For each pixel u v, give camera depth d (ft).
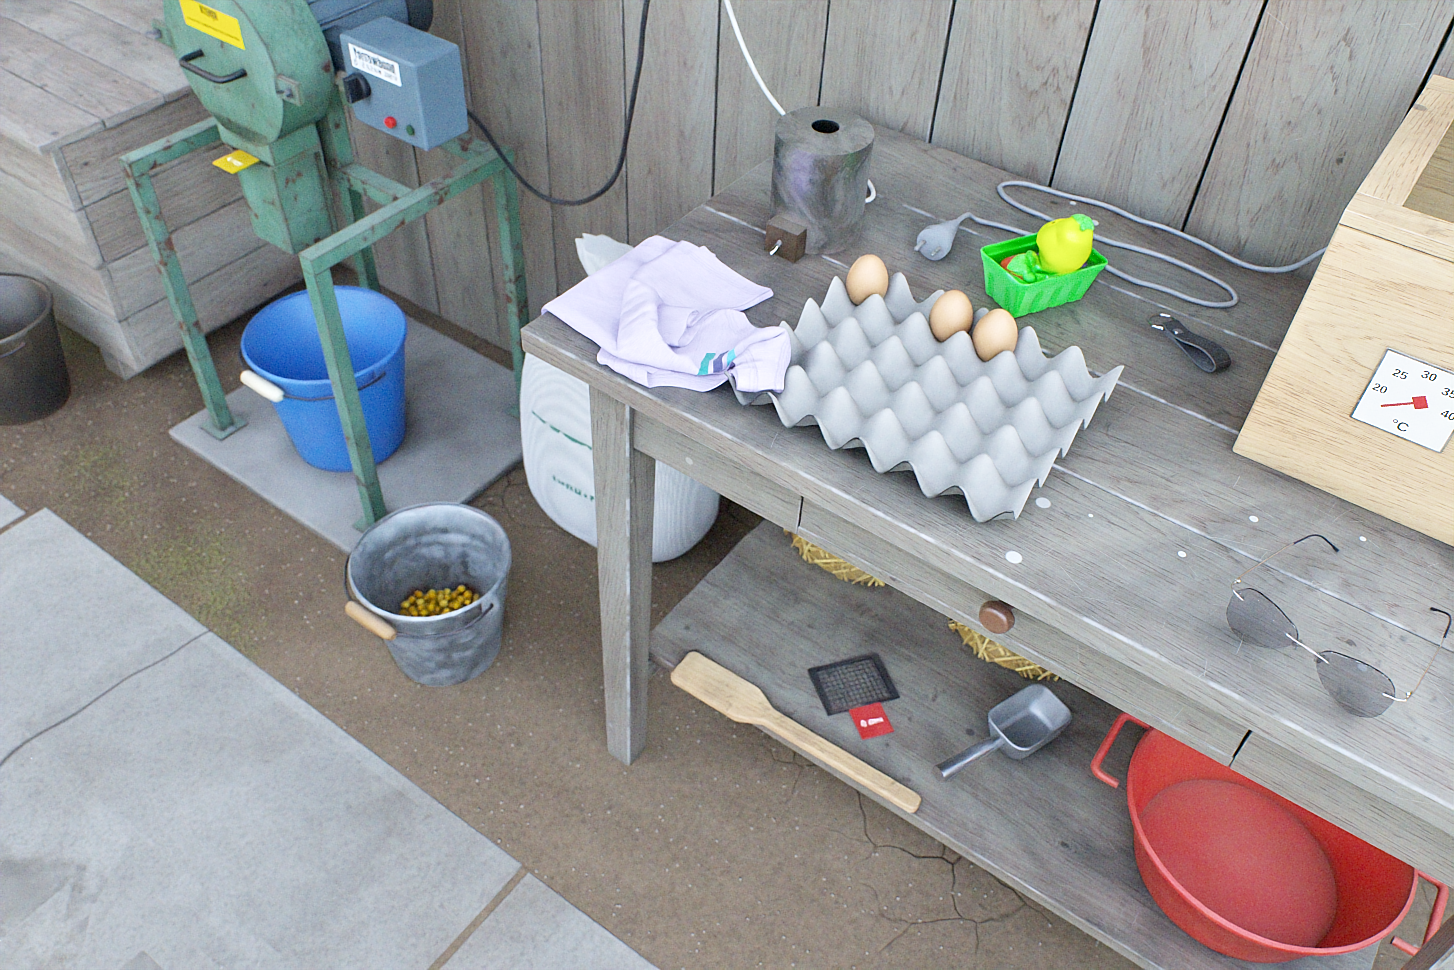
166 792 5.336
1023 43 4.398
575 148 6.146
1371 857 4.404
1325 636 3.046
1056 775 4.846
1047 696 4.982
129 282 6.828
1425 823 2.981
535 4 5.743
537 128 6.235
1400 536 3.317
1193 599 3.117
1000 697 5.111
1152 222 4.413
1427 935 4.071
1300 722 2.851
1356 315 3.088
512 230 6.246
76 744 5.491
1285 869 4.568
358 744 5.555
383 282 8.005
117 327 6.929
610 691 5.209
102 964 4.778
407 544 5.863
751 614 5.380
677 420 3.598
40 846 5.126
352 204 6.990
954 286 4.093
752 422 3.542
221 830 5.216
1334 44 3.787
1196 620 3.066
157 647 5.901
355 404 5.841
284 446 6.884
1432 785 2.741
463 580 6.075
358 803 5.338
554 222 6.585
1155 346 3.897
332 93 5.322
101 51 6.776
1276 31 3.866
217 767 5.437
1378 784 2.791
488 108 6.375
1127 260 4.255
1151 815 4.711
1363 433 3.261
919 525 3.267
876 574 3.710
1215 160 4.222
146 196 5.861
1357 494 3.376
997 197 4.527
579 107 5.958
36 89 6.426
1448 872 3.027
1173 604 3.101
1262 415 3.412
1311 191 4.087
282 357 6.736
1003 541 3.237
